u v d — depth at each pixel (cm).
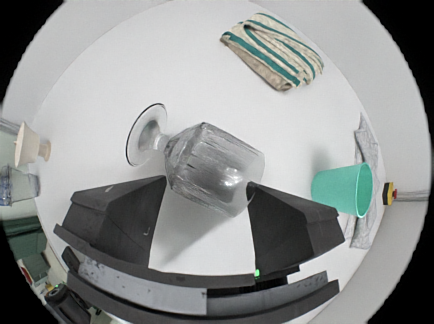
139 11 21.2
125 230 5.4
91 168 17.2
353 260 19.4
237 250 17.9
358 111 23.9
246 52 19.5
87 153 17.3
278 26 15.7
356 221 19.9
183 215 17.9
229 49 21.2
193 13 22.3
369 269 13.4
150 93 19.1
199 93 19.7
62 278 61.1
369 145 21.7
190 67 20.1
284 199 7.0
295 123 20.5
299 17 20.6
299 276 18.0
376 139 24.4
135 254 6.1
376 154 21.6
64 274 65.0
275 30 15.6
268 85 20.9
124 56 19.5
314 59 16.1
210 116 19.4
